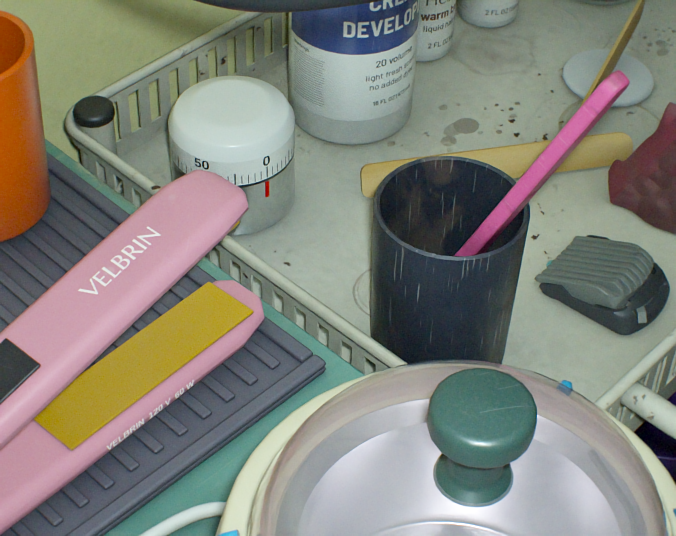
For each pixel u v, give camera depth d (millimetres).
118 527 499
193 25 774
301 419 427
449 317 593
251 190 683
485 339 610
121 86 716
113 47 736
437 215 636
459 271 573
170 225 499
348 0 392
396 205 620
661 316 671
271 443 421
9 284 577
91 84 738
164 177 736
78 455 500
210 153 666
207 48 754
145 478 507
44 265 588
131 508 499
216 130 668
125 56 747
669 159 754
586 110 498
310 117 751
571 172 746
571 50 827
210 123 670
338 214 718
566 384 437
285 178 695
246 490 408
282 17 829
